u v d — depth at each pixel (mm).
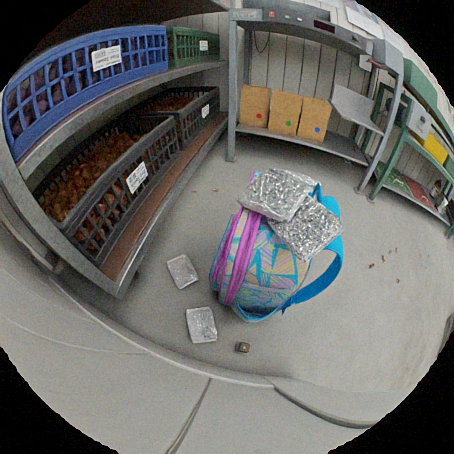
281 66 906
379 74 586
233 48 598
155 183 694
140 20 481
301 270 305
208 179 1037
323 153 1270
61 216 441
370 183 1070
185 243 781
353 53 502
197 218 864
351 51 478
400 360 310
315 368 438
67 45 110
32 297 141
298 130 948
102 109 268
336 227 244
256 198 337
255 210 334
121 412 53
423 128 392
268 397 200
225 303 571
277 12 359
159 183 713
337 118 1051
